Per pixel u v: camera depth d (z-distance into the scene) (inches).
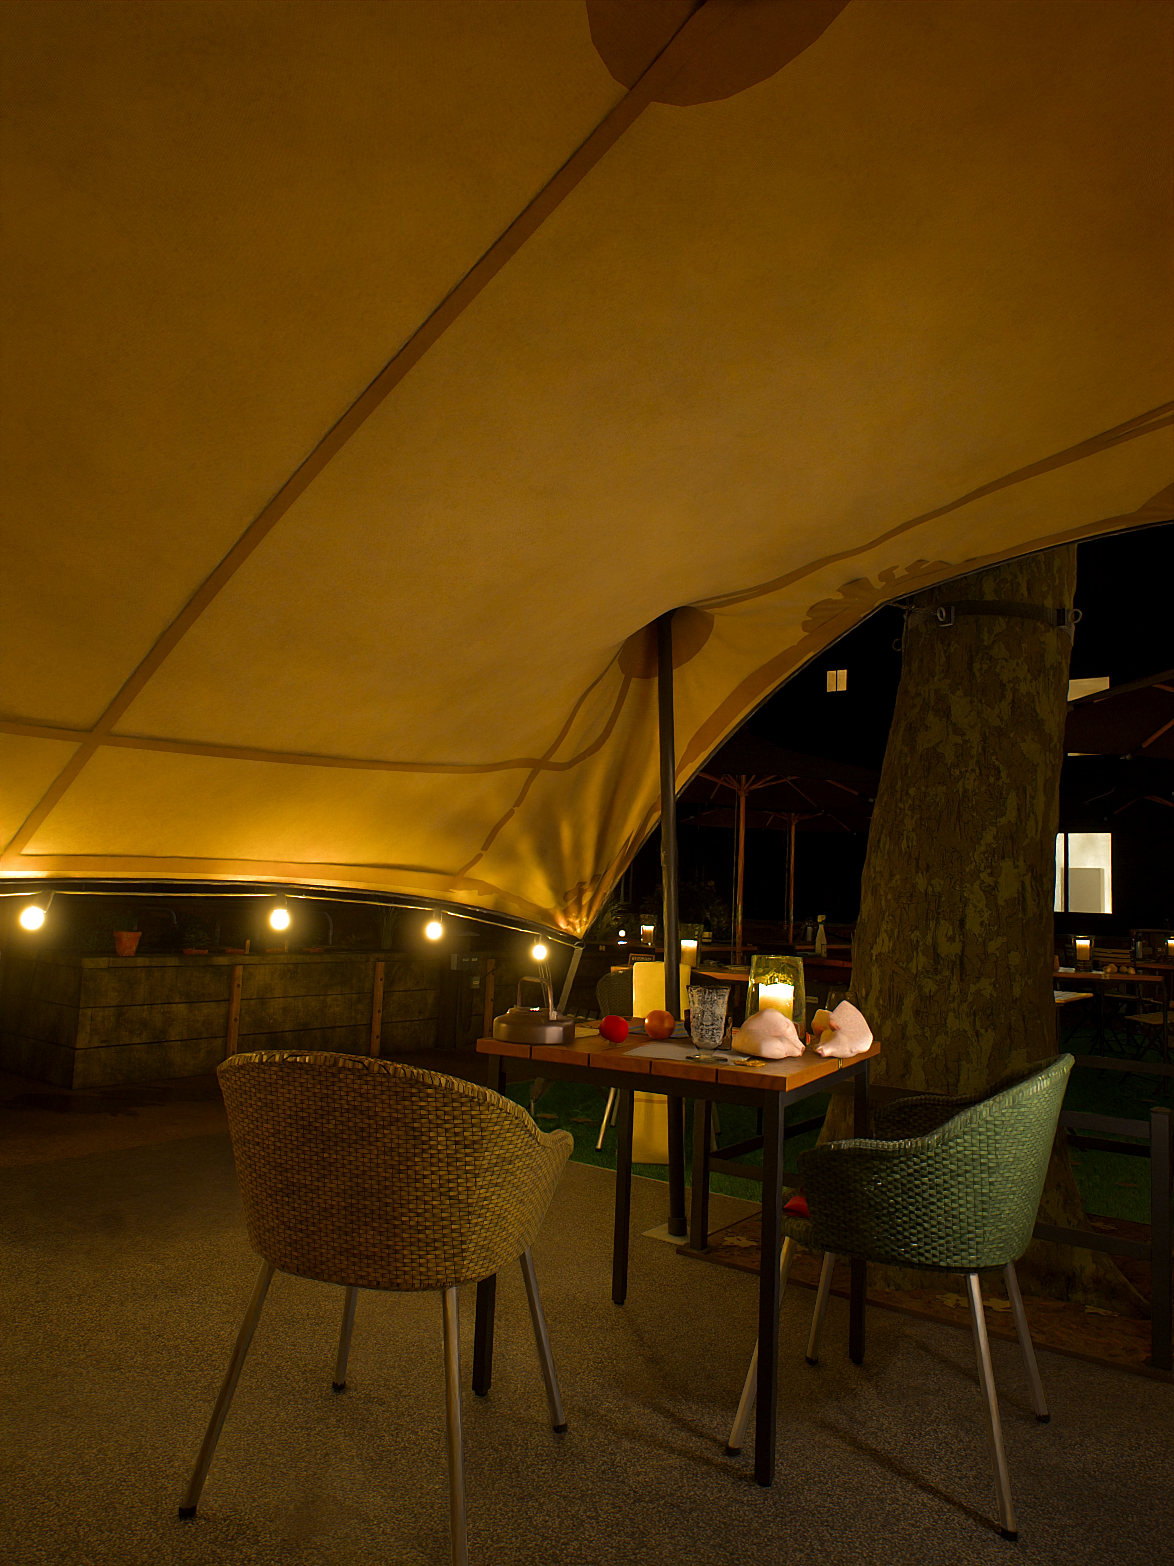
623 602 108.10
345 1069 65.95
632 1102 111.07
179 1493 70.75
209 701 91.85
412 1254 66.62
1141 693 190.20
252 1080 68.72
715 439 84.17
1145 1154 142.28
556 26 50.38
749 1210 144.64
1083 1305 111.62
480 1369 87.10
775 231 65.28
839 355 78.18
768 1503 72.81
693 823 436.00
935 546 114.81
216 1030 232.81
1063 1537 69.87
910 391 84.86
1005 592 132.89
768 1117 77.81
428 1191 66.18
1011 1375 94.99
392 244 58.61
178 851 110.66
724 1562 65.92
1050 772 131.13
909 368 81.81
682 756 150.79
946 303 75.40
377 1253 66.78
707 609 131.64
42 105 47.22
